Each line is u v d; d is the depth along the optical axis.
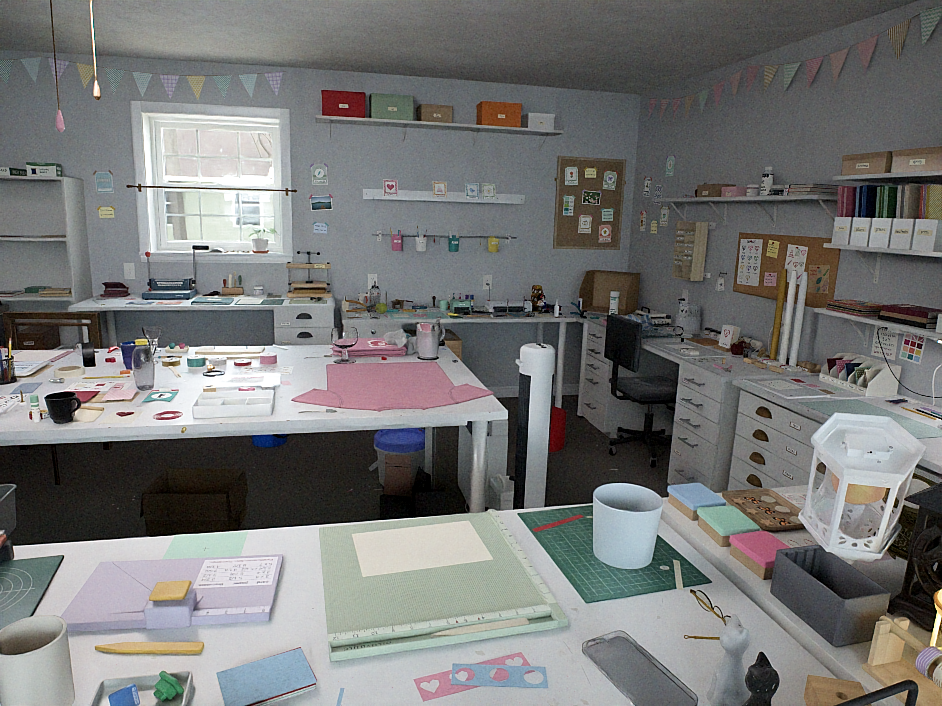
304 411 2.153
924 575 0.905
